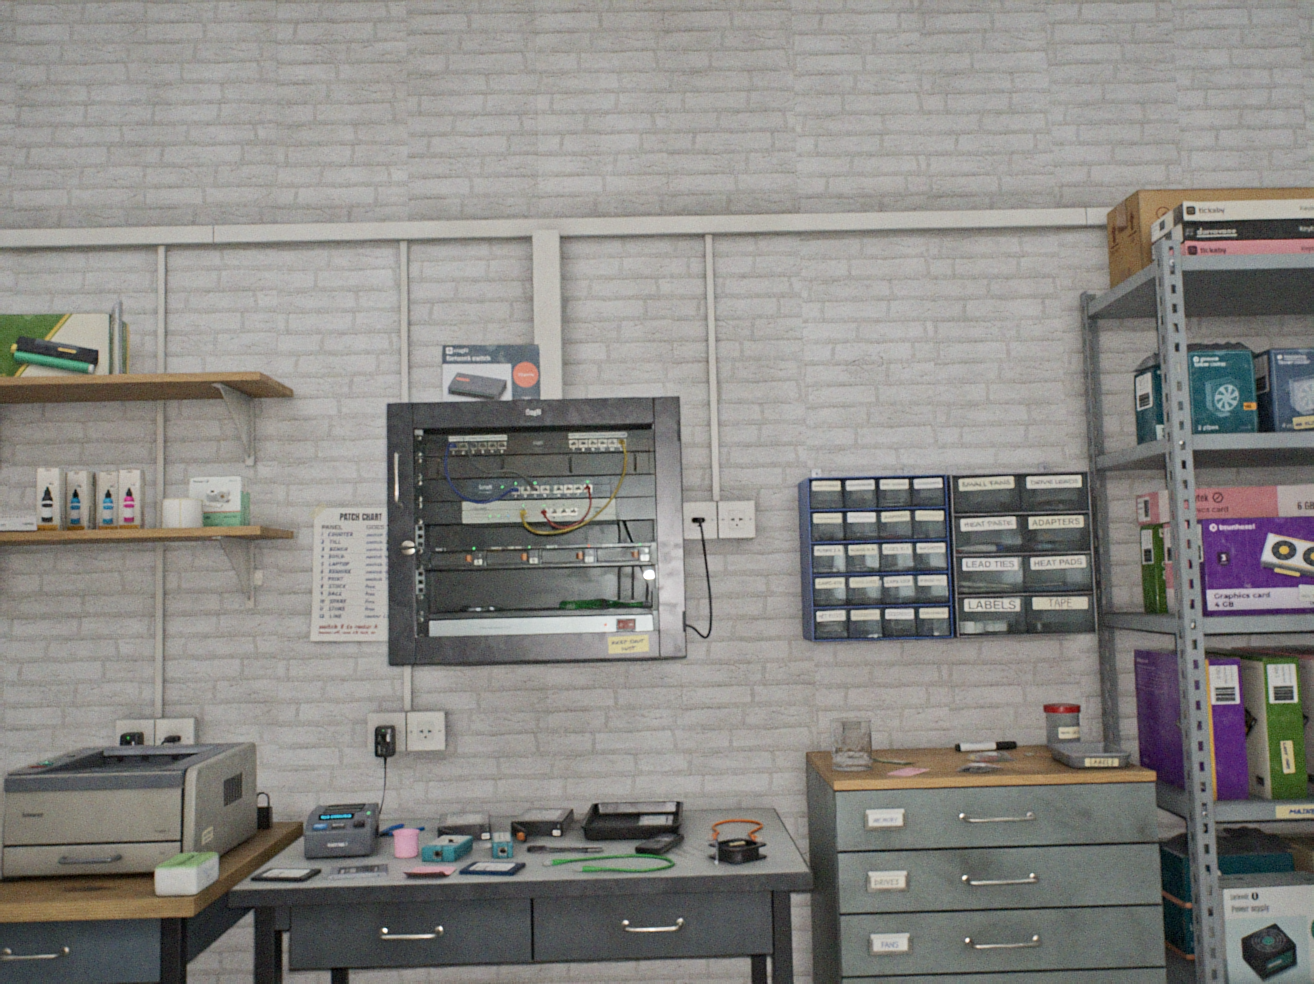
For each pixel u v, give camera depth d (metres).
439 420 2.278
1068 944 2.264
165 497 2.710
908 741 2.697
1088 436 2.739
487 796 2.671
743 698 2.698
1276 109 2.825
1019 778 2.287
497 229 2.748
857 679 2.705
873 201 2.791
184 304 2.745
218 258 2.754
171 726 2.642
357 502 2.717
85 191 2.761
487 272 2.763
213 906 2.199
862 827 2.275
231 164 2.772
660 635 2.254
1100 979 2.260
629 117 2.797
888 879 2.265
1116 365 2.771
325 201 2.769
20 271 2.744
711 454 2.732
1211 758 2.304
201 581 2.697
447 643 2.246
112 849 2.147
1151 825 2.284
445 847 2.219
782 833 2.392
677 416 2.287
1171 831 2.691
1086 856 2.278
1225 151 2.815
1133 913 2.271
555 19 2.812
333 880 2.099
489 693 2.689
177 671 2.681
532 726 2.685
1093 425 2.711
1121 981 2.261
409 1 2.809
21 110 2.773
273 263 2.756
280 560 2.704
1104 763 2.337
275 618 2.694
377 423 2.731
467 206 2.774
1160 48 2.832
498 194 2.777
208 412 2.727
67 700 2.672
